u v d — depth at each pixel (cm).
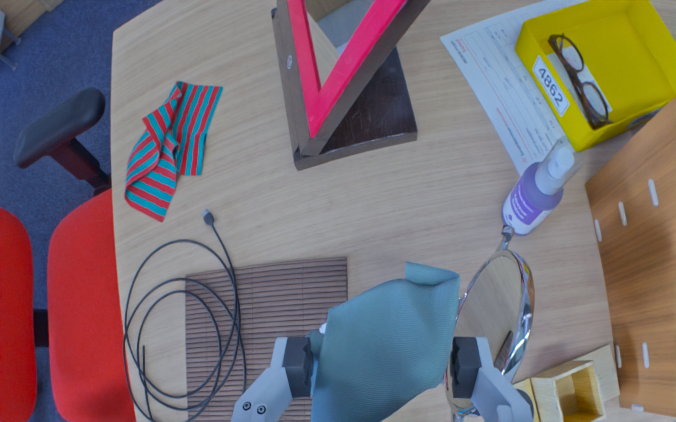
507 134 38.7
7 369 61.3
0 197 133.5
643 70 33.4
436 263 42.0
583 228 38.7
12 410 62.2
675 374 28.6
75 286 70.9
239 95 42.9
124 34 44.1
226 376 46.2
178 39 43.1
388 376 15.0
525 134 38.4
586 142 34.8
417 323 14.5
